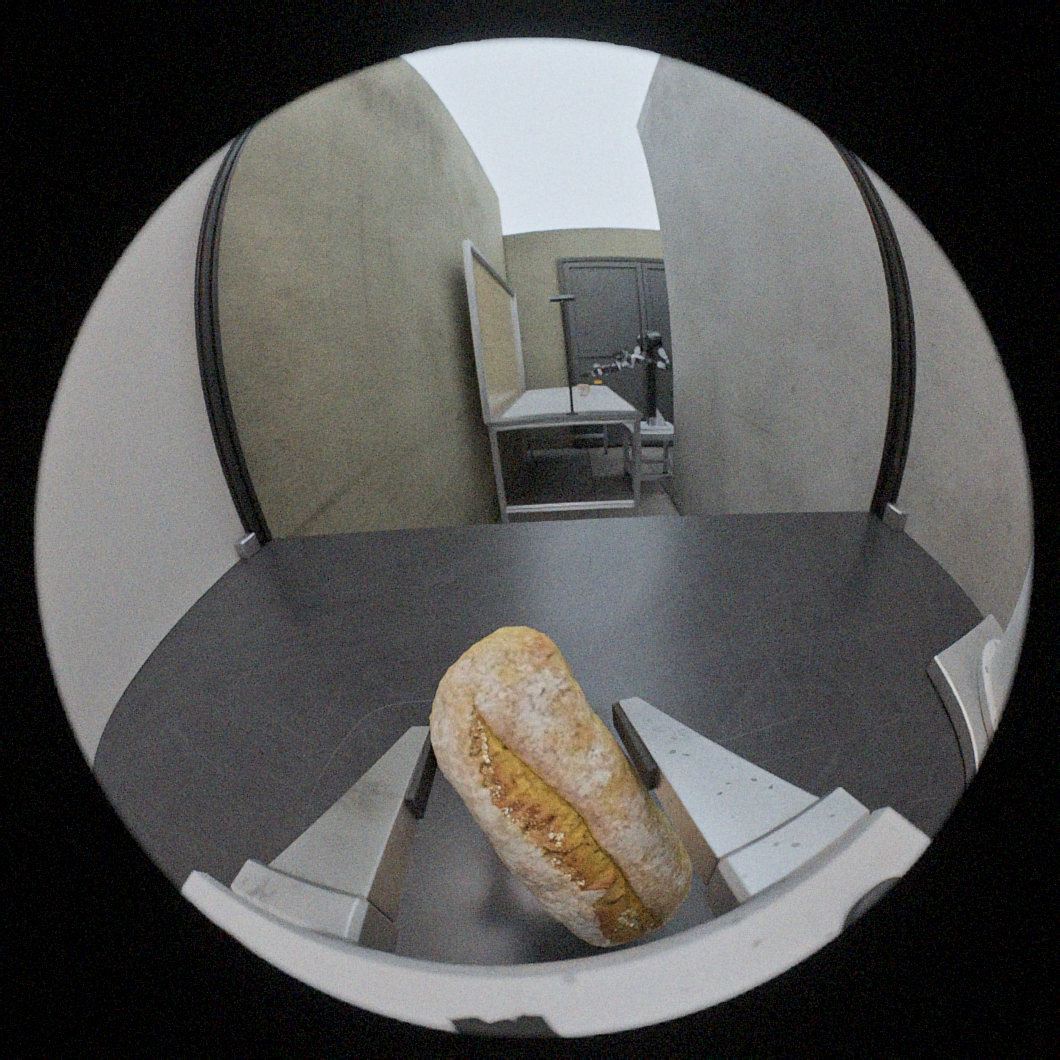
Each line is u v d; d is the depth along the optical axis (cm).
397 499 103.2
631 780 7.3
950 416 20.7
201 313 20.9
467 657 8.4
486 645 8.5
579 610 23.9
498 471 189.9
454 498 155.7
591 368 329.6
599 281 278.1
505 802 6.2
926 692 9.3
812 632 17.7
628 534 32.2
